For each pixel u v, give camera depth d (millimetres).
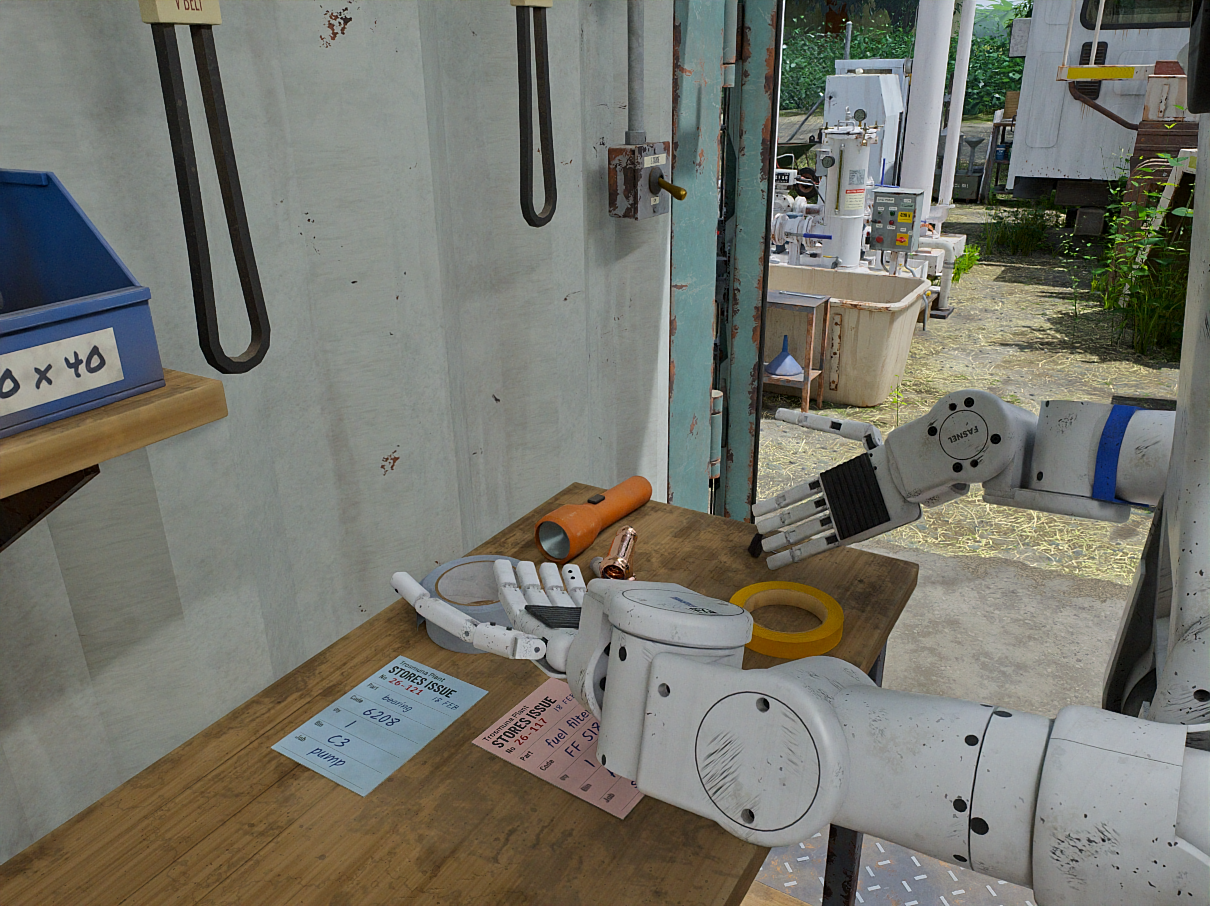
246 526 779
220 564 762
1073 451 755
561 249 1105
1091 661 2419
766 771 439
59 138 595
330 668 846
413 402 929
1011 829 395
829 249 5600
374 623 914
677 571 1000
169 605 732
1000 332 5391
